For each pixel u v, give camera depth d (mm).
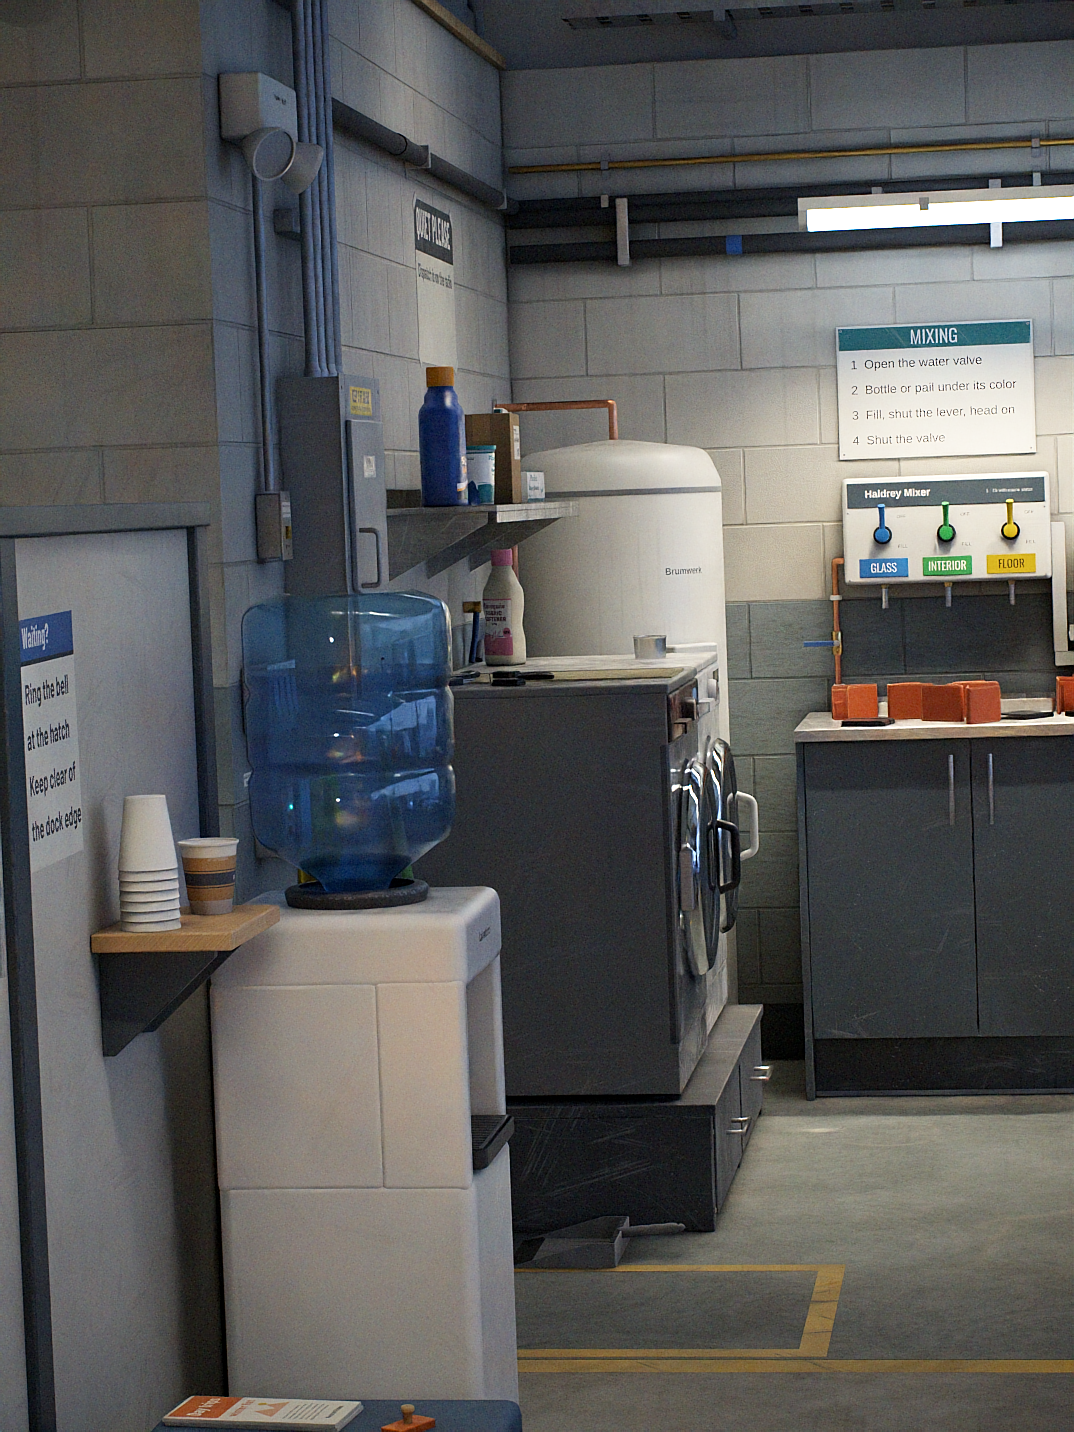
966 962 8044
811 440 8589
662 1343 5858
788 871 8674
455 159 7913
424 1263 4168
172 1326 4235
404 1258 4171
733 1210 6917
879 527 8399
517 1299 6219
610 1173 6746
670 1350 5806
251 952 4171
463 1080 4147
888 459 8565
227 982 4178
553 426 8680
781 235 8505
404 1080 4155
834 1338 5849
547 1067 6780
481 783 6759
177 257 5458
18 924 3591
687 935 6831
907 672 8596
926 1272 6312
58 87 5466
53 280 5489
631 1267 6439
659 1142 6728
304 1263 4189
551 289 8656
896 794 8040
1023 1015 8034
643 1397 5513
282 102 5676
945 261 8510
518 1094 6792
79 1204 3837
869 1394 5481
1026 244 8479
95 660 3966
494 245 8479
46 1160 3713
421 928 4140
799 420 8590
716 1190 6761
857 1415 5360
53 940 3763
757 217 8527
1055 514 8515
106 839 3992
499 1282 4329
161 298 5466
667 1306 6123
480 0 8518
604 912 6742
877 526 8429
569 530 8129
